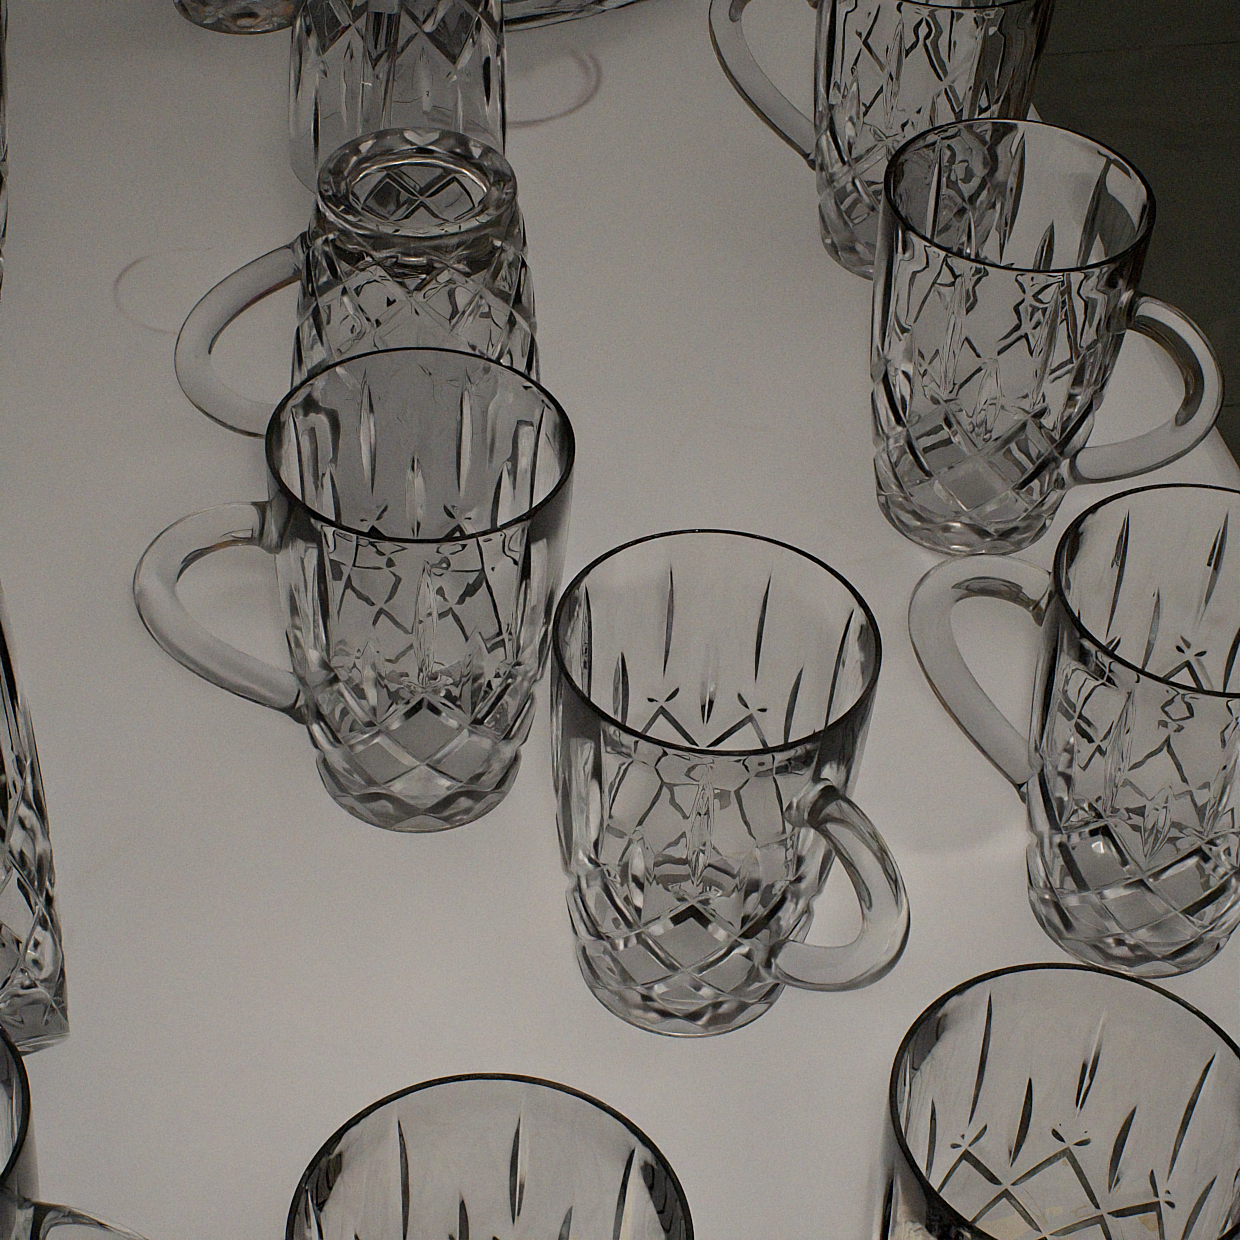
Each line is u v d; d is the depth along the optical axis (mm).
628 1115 742
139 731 836
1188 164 2661
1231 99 2750
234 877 796
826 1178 730
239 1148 727
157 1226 709
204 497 915
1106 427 967
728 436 953
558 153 1073
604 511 921
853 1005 773
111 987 764
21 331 975
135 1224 709
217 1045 752
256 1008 761
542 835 814
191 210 1033
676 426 955
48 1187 716
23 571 885
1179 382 991
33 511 906
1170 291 2508
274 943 779
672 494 929
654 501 926
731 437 952
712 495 930
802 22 1153
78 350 968
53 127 1068
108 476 920
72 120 1072
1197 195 2623
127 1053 748
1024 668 876
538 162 1068
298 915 787
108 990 763
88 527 902
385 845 808
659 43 1135
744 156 1078
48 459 925
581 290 1009
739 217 1048
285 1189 719
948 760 845
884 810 828
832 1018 770
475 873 802
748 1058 758
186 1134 730
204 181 1047
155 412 946
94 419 942
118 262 1007
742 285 1017
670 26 1145
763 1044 762
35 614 870
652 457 942
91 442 933
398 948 780
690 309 1005
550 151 1074
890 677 870
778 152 1082
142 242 1017
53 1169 720
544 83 1109
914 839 820
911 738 851
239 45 1118
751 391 972
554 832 815
